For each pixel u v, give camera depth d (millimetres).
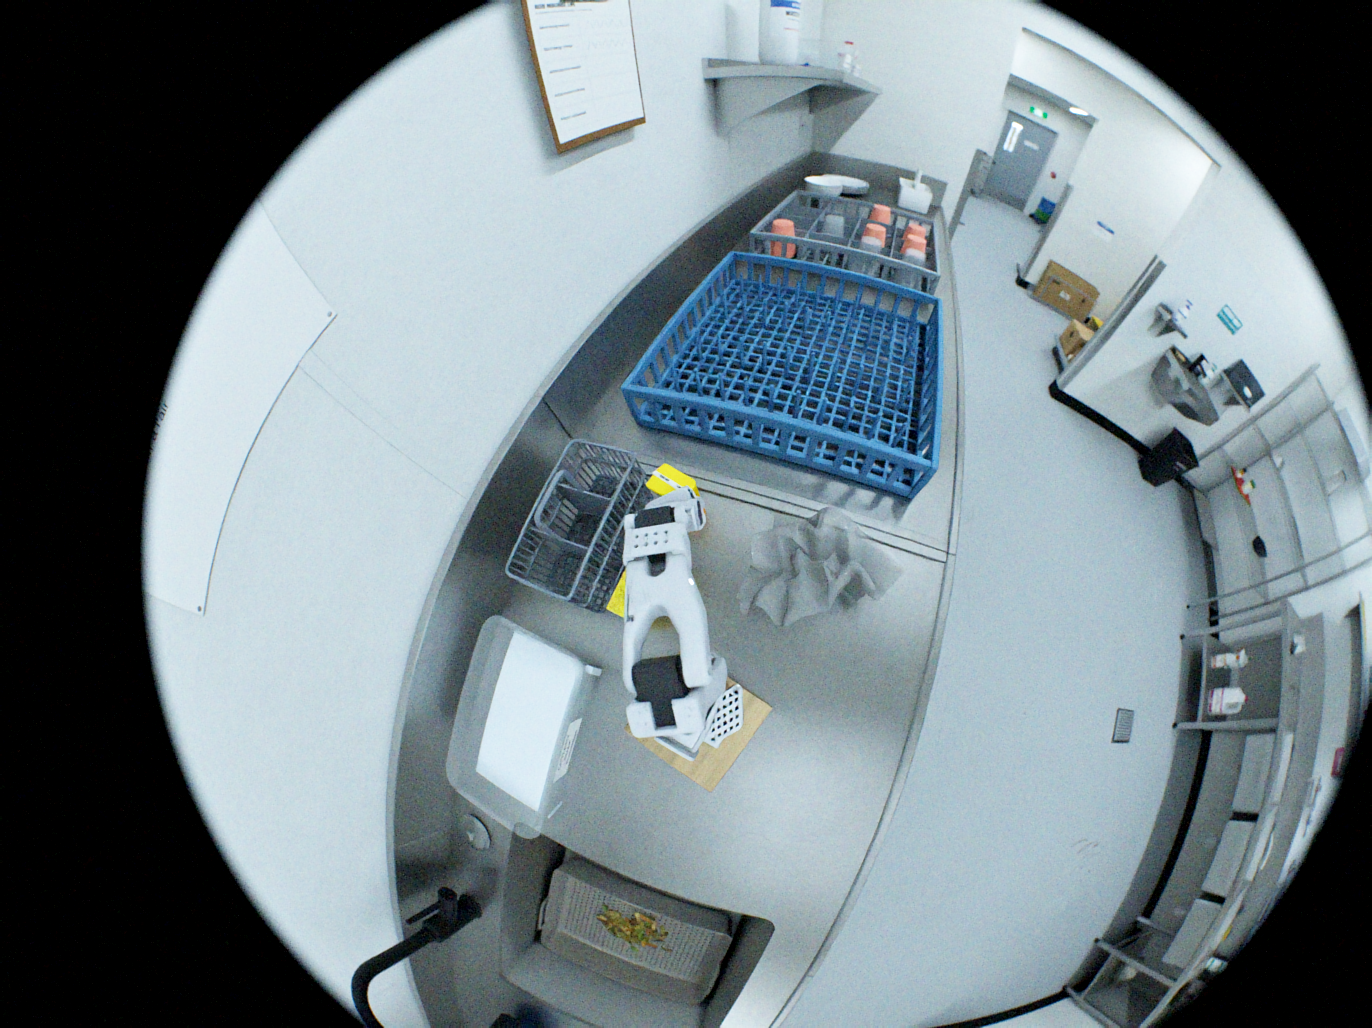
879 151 915
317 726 160
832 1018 733
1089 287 1926
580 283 422
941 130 696
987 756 1211
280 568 128
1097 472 1684
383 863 196
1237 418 901
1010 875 1001
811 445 510
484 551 417
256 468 85
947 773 1196
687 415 591
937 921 949
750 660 476
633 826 396
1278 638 626
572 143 215
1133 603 1417
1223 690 872
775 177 807
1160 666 1290
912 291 609
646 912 519
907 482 559
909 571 518
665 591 256
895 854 1088
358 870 142
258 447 82
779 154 777
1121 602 1420
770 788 421
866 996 791
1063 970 637
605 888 487
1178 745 1107
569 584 500
